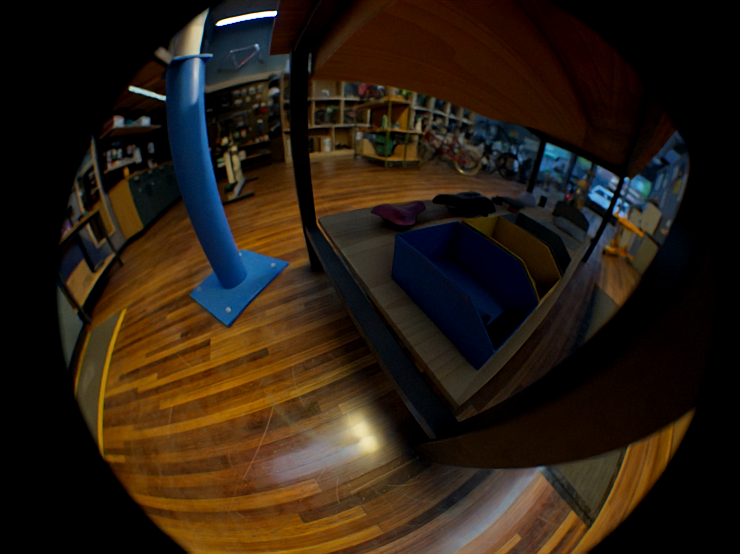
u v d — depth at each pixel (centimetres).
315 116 299.0
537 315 34.4
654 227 108.4
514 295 33.3
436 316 31.0
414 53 19.8
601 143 40.5
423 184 191.5
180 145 24.5
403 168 258.9
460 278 40.8
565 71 13.4
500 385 45.3
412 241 36.3
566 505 13.9
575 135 33.8
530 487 22.6
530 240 41.1
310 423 36.7
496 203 91.0
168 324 47.2
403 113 208.7
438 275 27.4
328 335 55.3
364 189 162.2
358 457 32.2
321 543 14.8
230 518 12.5
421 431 37.3
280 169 275.1
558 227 84.1
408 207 55.6
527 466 7.3
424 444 25.2
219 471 21.2
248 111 227.7
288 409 38.2
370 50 19.2
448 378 25.2
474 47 13.2
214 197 43.8
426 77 33.0
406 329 31.1
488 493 24.2
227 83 150.5
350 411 40.1
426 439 27.5
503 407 12.2
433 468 30.6
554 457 5.5
